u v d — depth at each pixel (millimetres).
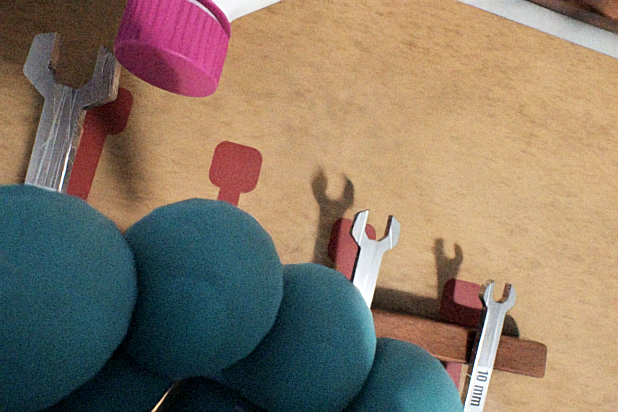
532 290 253
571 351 254
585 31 306
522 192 260
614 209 274
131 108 216
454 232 247
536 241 258
